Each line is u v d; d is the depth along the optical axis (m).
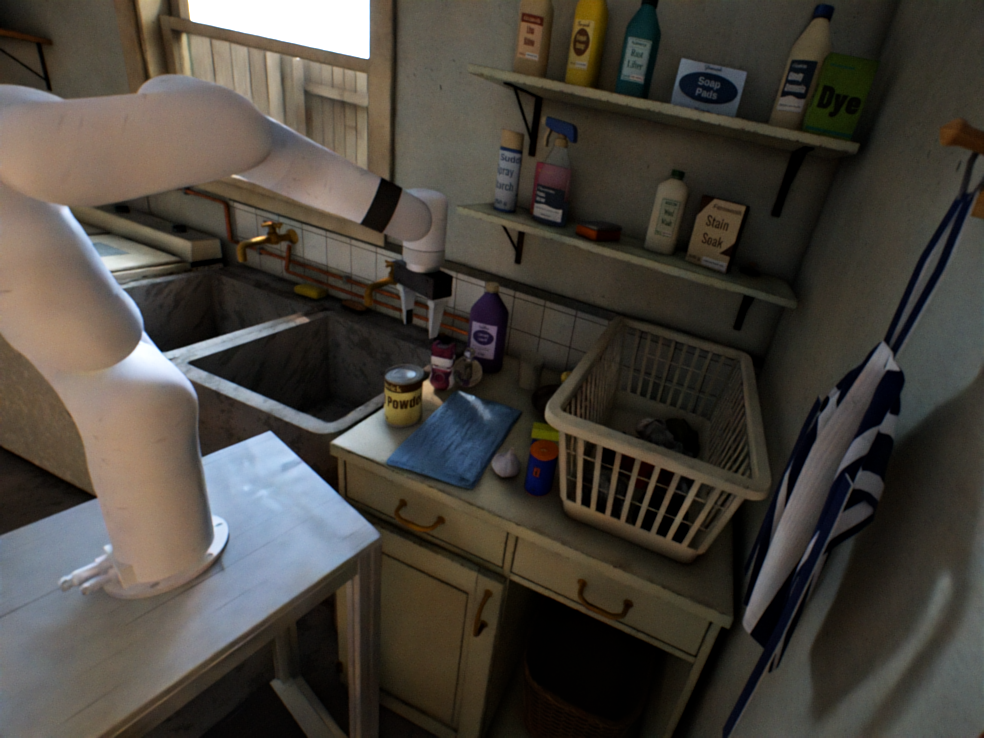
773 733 0.487
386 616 0.977
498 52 1.116
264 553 0.623
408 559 0.889
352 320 1.390
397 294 1.434
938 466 0.343
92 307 0.421
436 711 1.037
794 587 0.369
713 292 1.143
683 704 0.813
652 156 1.085
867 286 0.596
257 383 1.212
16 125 0.316
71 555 0.567
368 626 0.750
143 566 0.540
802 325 0.874
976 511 0.292
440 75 1.178
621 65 0.912
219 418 0.995
